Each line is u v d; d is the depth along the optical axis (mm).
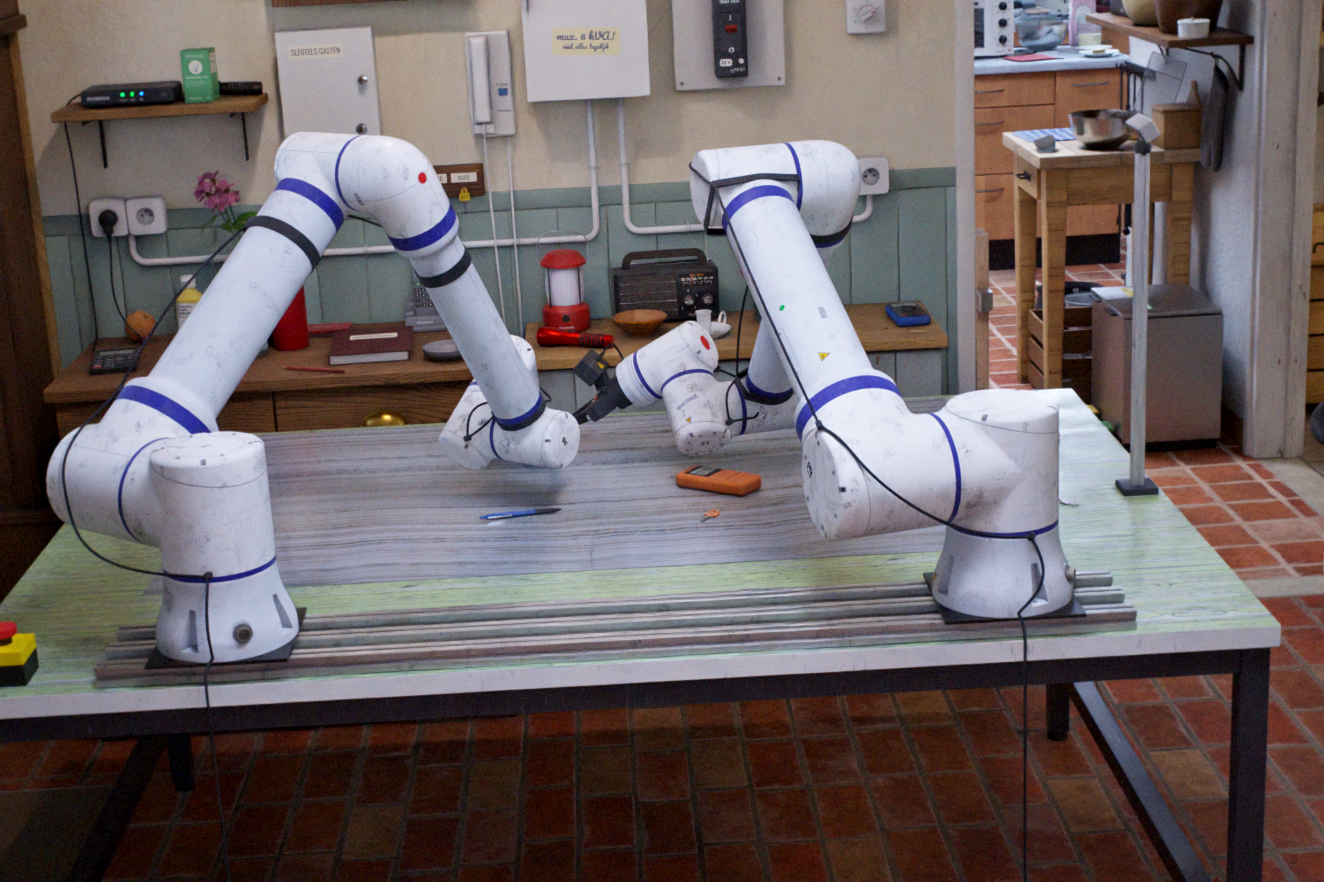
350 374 4213
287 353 4416
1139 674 2855
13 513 4497
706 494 3528
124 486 2831
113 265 4628
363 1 4410
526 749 4330
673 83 4569
